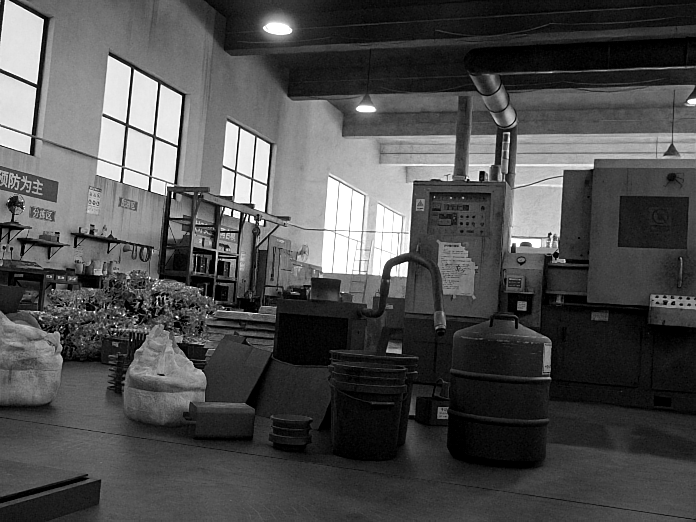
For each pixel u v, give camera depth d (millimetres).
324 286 3682
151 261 12972
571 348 5894
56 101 10629
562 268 5985
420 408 3928
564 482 2647
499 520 2065
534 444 2868
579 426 4241
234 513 1939
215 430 2974
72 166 10999
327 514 1996
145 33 12520
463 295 6139
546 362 2926
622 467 3032
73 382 4553
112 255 11963
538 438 2885
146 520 1820
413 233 6330
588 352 5849
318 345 3692
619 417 4854
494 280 6070
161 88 13279
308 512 2001
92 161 11410
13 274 9882
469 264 6148
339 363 2984
